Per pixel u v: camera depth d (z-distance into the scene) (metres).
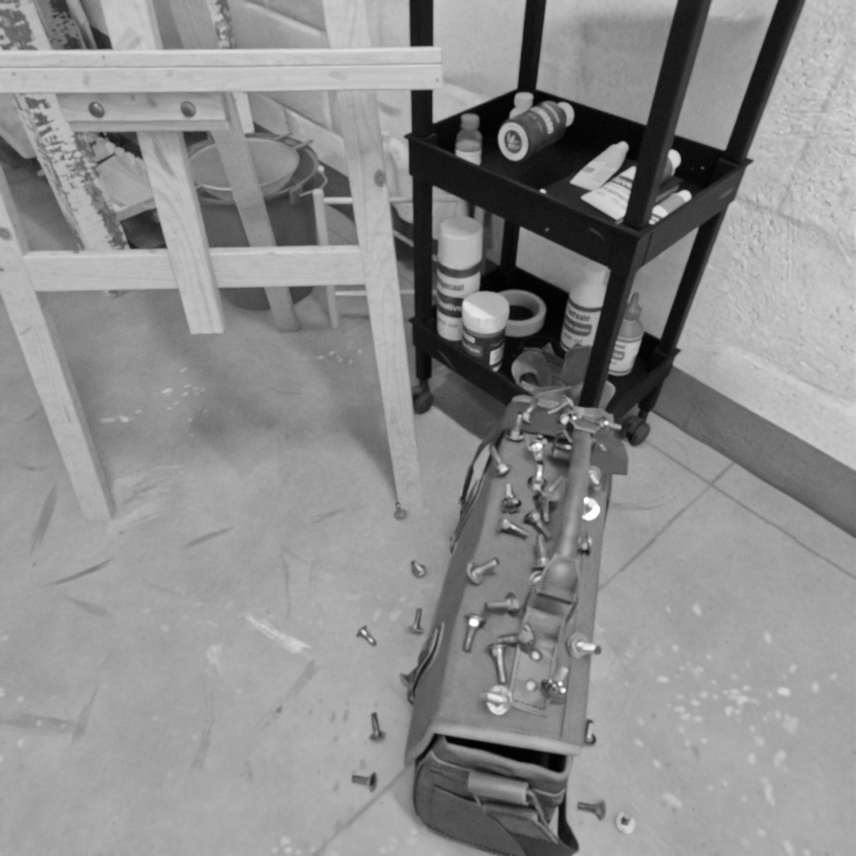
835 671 0.824
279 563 0.933
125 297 1.382
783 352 0.897
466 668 0.508
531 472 0.641
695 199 0.692
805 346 0.869
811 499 0.981
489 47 1.024
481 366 0.943
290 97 1.536
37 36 1.055
